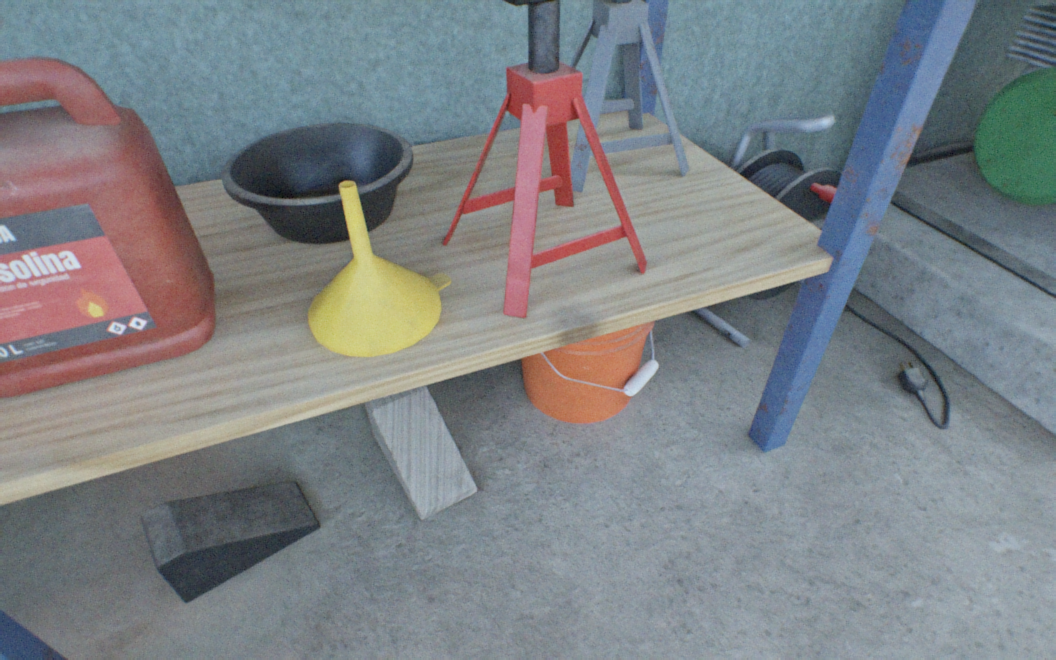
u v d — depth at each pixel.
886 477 0.803
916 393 0.899
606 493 0.788
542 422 0.880
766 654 0.638
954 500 0.775
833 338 1.010
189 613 0.677
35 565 0.721
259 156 0.691
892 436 0.854
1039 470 0.808
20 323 0.449
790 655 0.637
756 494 0.785
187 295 0.495
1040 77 0.879
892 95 0.522
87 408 0.481
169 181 0.508
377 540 0.741
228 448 0.850
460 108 0.864
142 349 0.499
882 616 0.667
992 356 0.899
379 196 0.636
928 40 0.482
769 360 0.972
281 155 0.711
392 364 0.515
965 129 1.311
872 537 0.738
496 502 0.780
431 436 0.794
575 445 0.848
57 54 0.658
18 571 0.716
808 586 0.693
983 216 1.068
